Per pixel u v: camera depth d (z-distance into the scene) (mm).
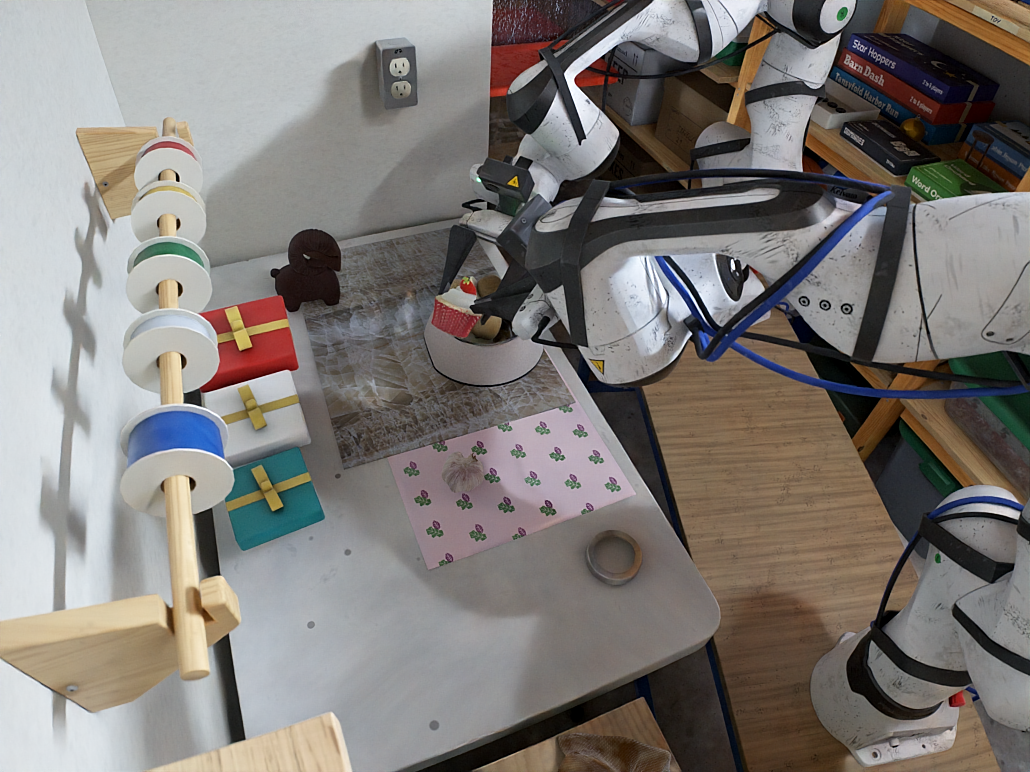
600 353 558
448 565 778
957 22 1099
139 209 565
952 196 1248
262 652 688
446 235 1237
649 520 837
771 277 434
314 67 978
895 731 701
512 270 904
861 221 401
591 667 702
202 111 954
